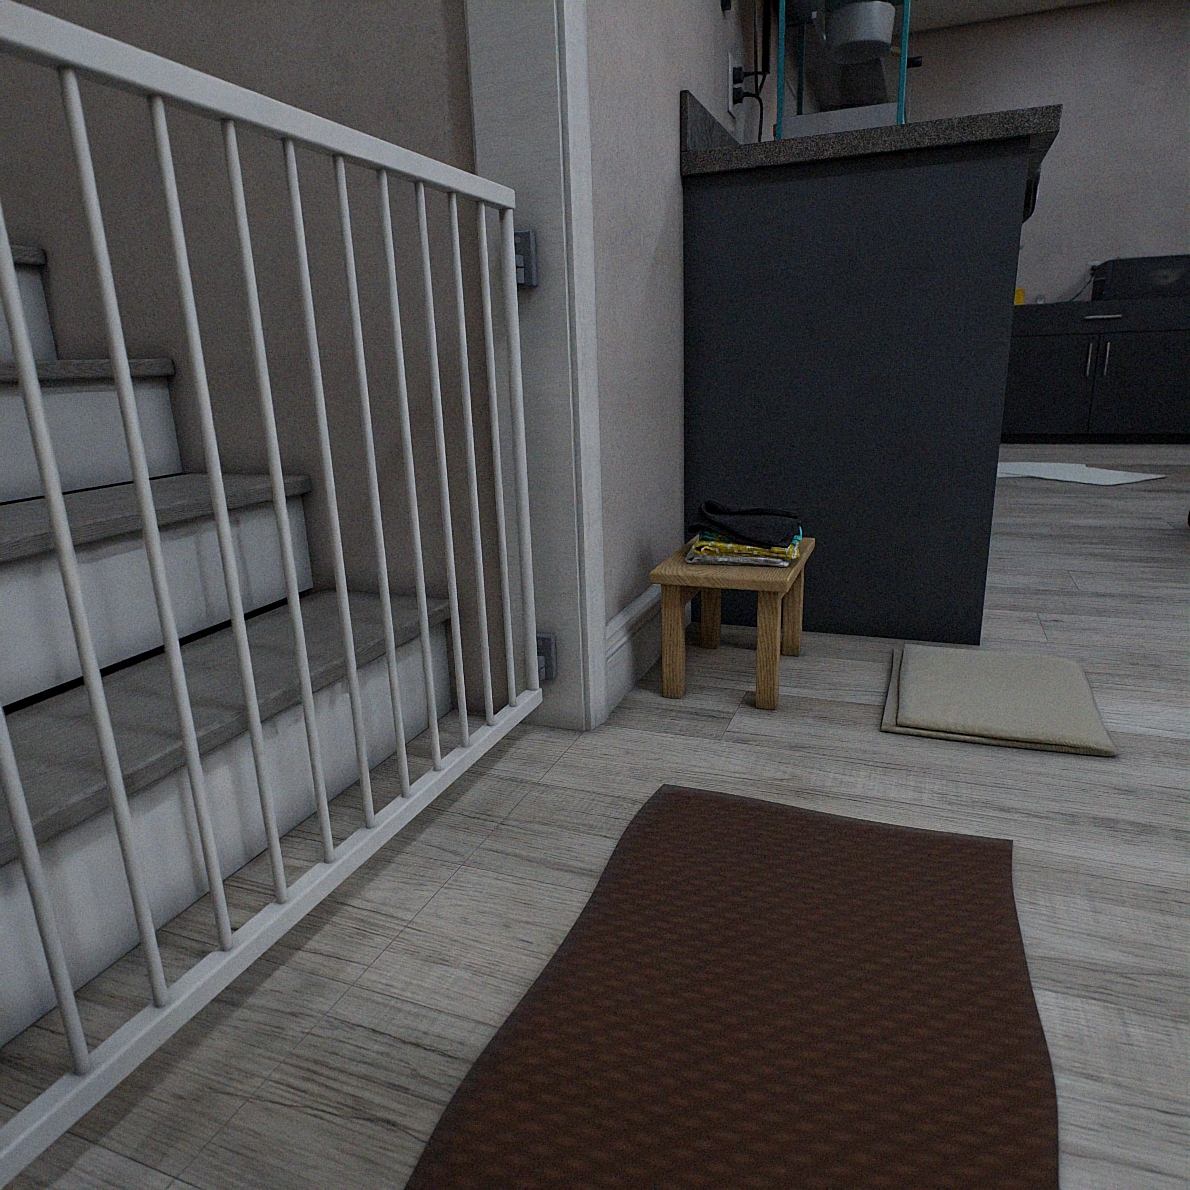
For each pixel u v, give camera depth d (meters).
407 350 1.236
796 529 1.367
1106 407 4.551
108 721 0.578
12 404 1.185
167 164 0.591
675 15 1.447
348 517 1.359
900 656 1.518
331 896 0.902
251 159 1.246
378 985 0.770
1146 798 1.037
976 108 4.928
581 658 1.250
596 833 1.004
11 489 1.192
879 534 1.599
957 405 1.490
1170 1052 0.667
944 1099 0.628
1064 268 4.981
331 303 1.262
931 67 4.955
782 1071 0.658
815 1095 0.635
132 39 1.266
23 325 0.505
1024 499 3.071
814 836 0.975
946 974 0.753
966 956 0.774
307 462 1.359
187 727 0.643
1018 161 1.360
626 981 0.758
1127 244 4.838
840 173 1.459
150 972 0.631
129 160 1.328
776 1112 0.622
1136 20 4.557
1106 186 4.801
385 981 0.774
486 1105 0.636
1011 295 1.414
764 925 0.826
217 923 0.692
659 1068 0.664
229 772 0.938
